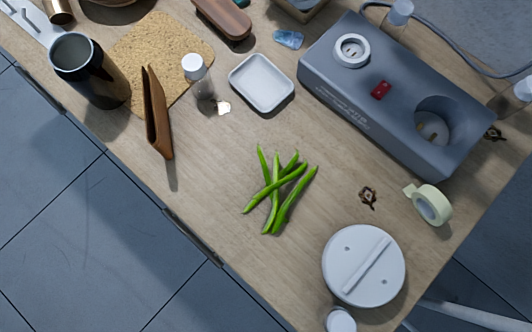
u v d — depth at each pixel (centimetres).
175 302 127.9
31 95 149.7
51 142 144.2
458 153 46.5
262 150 53.1
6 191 139.3
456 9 52.7
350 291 44.0
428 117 53.0
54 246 133.6
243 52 57.4
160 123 47.4
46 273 131.1
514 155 52.3
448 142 52.2
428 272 48.3
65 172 140.9
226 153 53.1
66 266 131.7
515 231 87.4
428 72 49.6
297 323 47.0
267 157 52.8
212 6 55.5
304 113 54.5
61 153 142.9
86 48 49.2
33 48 58.2
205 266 130.9
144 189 138.6
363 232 45.8
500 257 103.6
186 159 52.9
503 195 79.6
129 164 52.9
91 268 131.3
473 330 124.0
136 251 132.6
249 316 126.3
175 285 129.3
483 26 51.7
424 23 57.8
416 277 48.2
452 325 124.5
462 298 126.7
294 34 57.4
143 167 52.7
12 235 134.9
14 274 131.2
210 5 55.6
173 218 58.7
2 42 58.6
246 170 52.4
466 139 47.0
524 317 124.9
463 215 50.2
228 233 50.1
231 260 49.1
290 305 47.5
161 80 55.9
